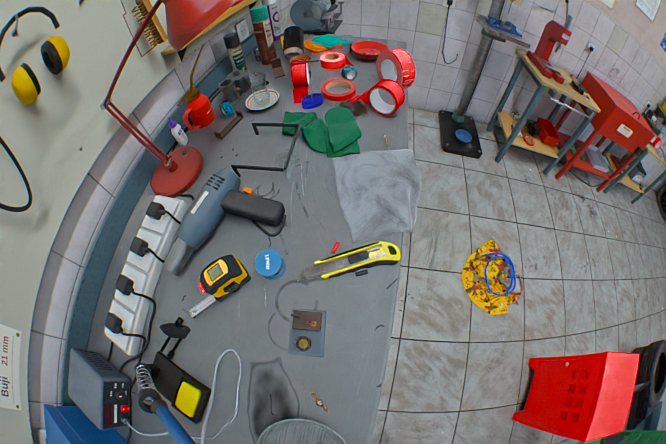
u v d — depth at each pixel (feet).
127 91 1.238
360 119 2.039
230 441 0.806
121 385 0.778
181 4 0.733
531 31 3.552
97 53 0.834
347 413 0.946
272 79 2.465
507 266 3.971
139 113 1.508
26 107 0.416
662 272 3.110
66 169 0.843
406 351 3.460
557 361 2.340
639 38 1.744
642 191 4.094
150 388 0.674
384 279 1.337
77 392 0.518
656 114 2.685
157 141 1.766
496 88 5.238
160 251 1.326
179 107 1.950
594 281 3.647
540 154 5.754
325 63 2.474
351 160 1.790
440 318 3.719
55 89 0.603
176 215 1.473
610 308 3.183
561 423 1.436
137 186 1.612
